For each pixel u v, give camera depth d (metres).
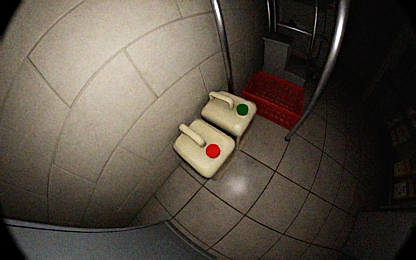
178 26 0.260
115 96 0.235
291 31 0.842
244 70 0.768
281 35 0.573
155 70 0.303
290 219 0.360
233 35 0.476
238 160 0.630
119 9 0.088
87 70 0.125
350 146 0.385
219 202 0.526
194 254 0.283
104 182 0.274
